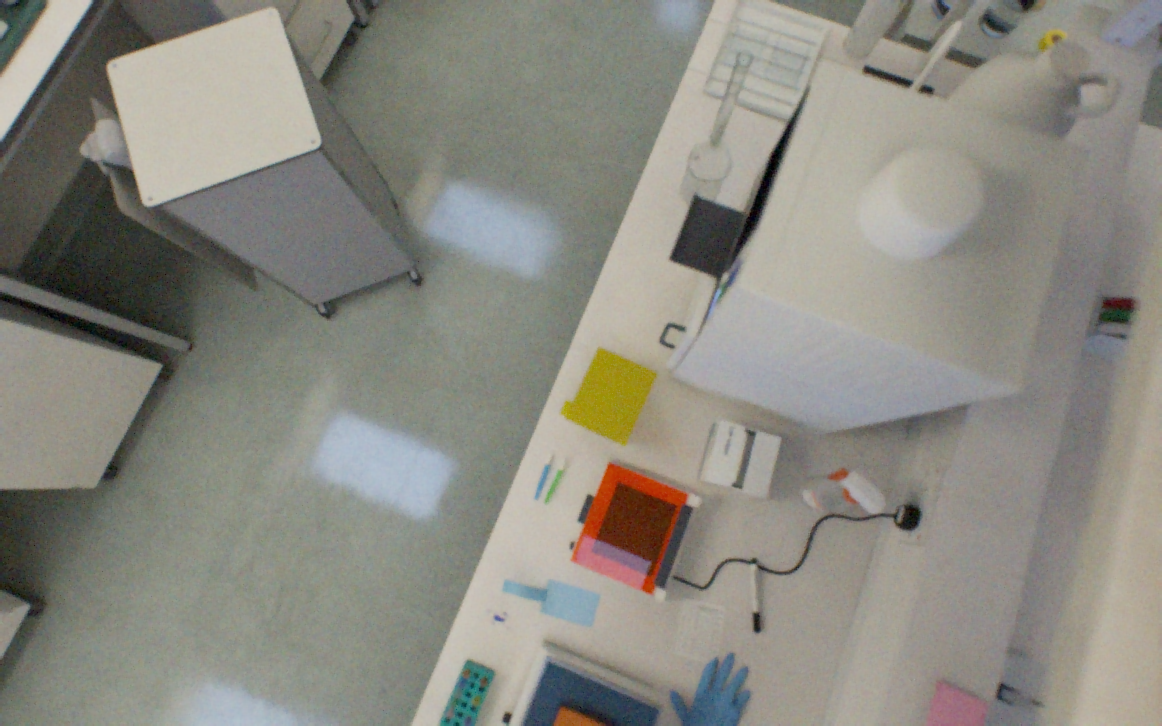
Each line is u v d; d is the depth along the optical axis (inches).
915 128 26.29
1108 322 44.32
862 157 26.04
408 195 88.59
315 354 83.94
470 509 79.49
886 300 24.74
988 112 31.36
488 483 80.14
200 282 86.25
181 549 78.88
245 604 77.43
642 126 90.42
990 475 36.22
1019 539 35.47
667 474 45.18
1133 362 13.20
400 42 93.78
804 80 51.53
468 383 82.87
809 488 42.41
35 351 62.63
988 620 34.60
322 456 81.10
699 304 34.39
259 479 80.58
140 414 82.52
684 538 42.74
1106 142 40.51
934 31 51.73
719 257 34.30
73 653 76.48
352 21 90.49
